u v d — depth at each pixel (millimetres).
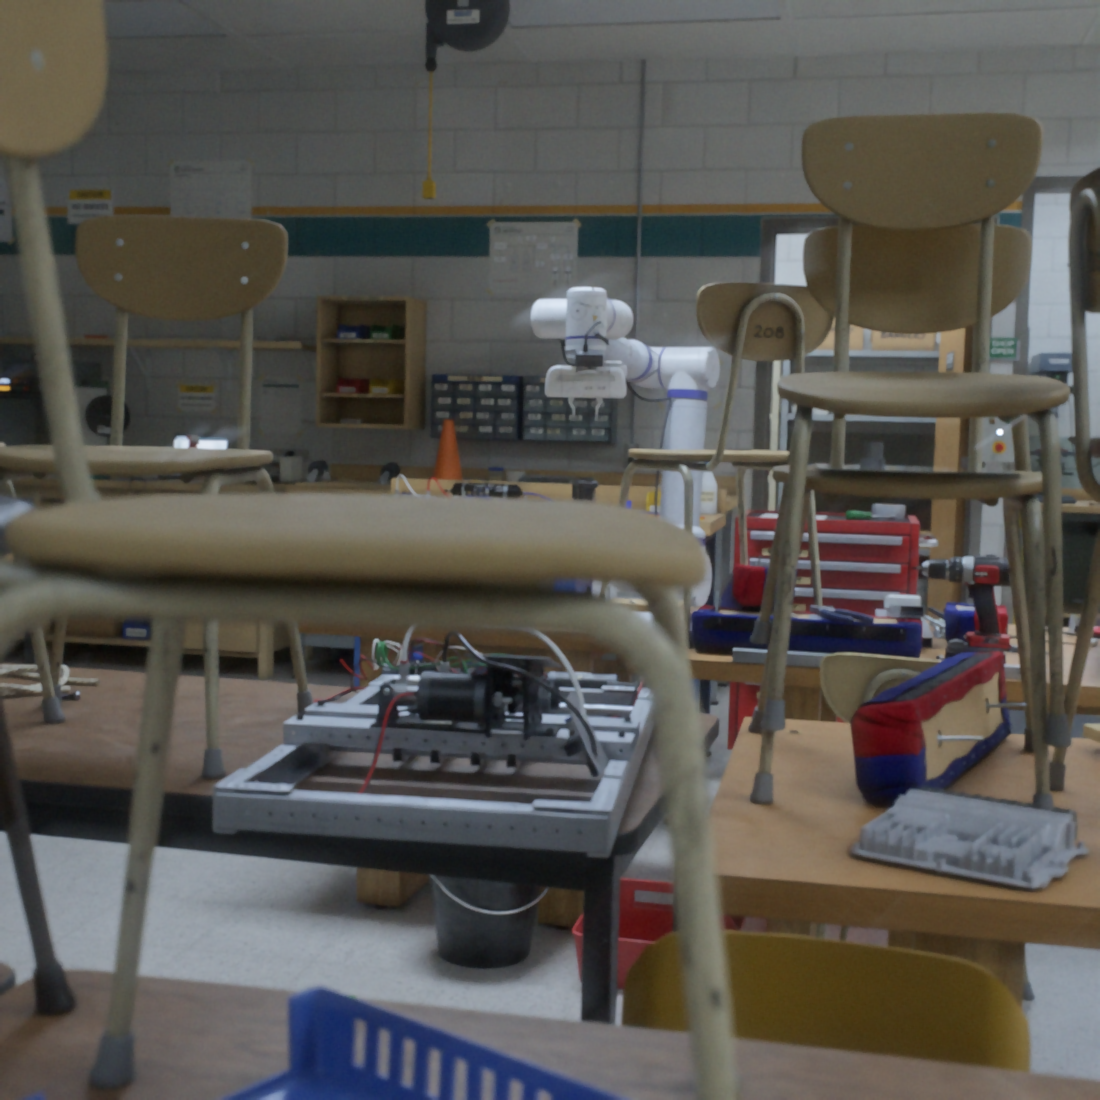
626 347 4076
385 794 1865
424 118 7034
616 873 1754
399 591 684
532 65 6907
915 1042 1305
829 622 3041
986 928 1515
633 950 3140
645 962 1352
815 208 6695
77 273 7468
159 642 997
